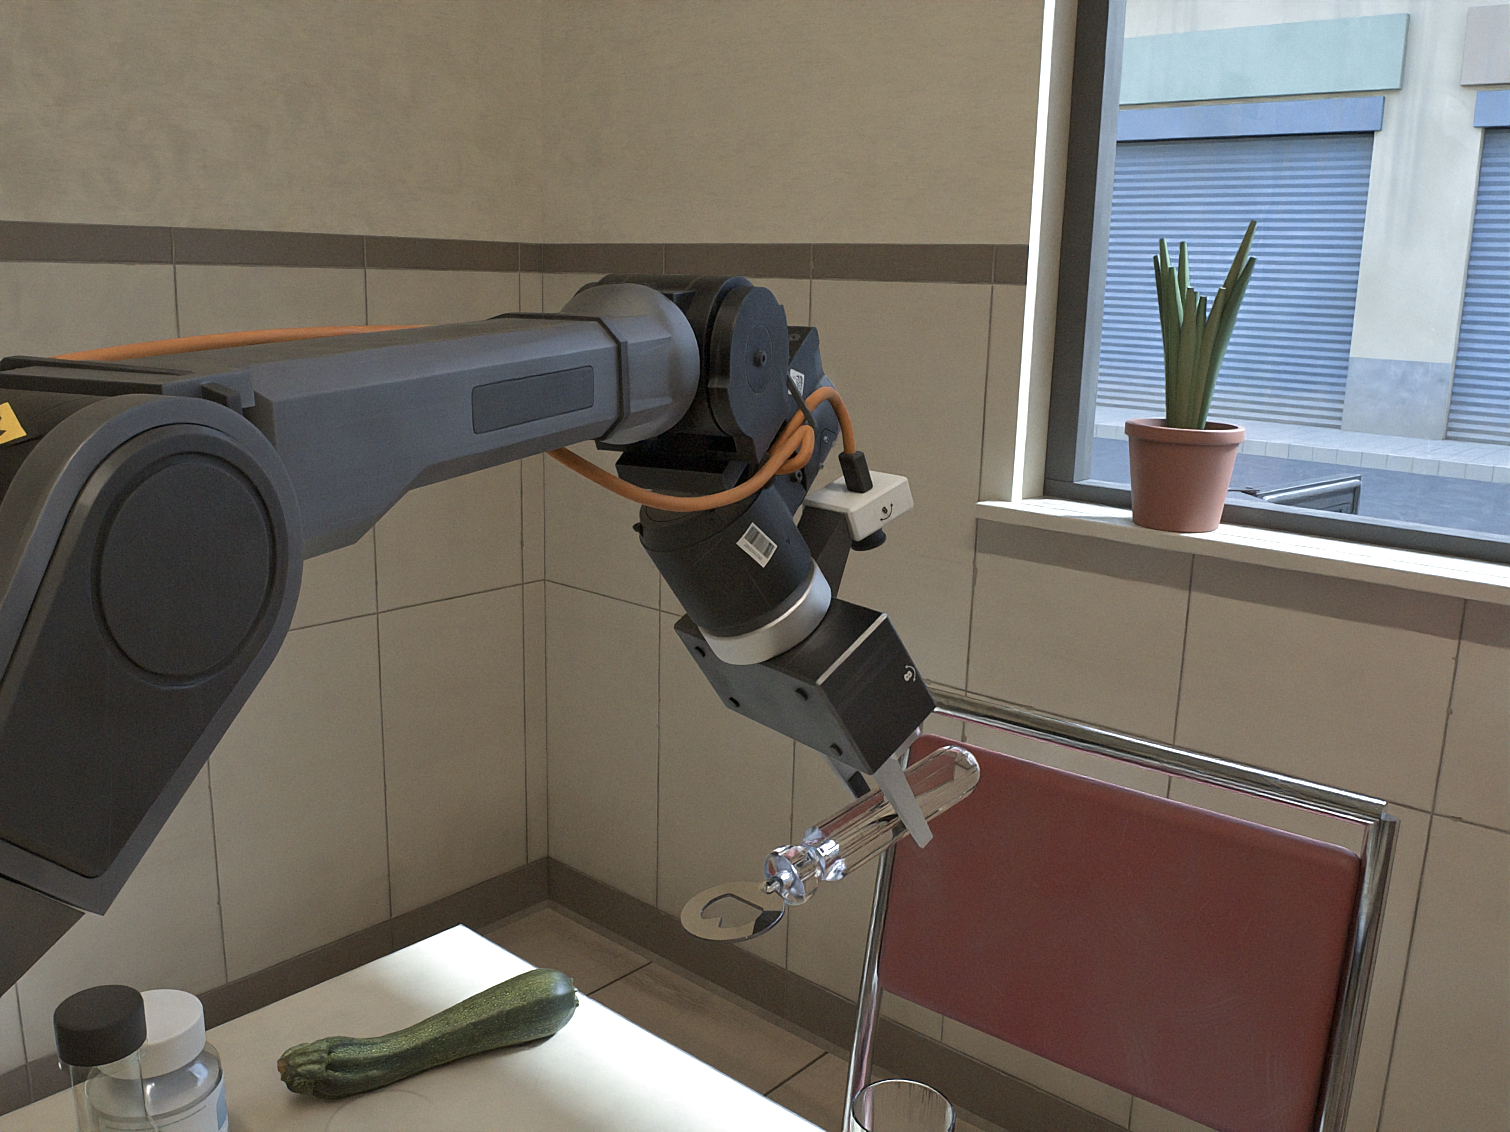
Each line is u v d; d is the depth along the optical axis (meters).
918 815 0.598
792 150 1.801
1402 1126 1.429
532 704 2.343
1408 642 1.353
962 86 1.608
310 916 2.051
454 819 2.247
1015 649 1.681
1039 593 1.645
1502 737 1.304
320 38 1.817
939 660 1.765
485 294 2.113
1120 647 1.580
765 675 0.539
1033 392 1.648
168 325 1.722
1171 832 0.885
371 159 1.913
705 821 2.127
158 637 0.217
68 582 0.199
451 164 2.021
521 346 0.348
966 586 1.717
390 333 0.342
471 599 2.197
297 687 1.967
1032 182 1.565
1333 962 0.821
